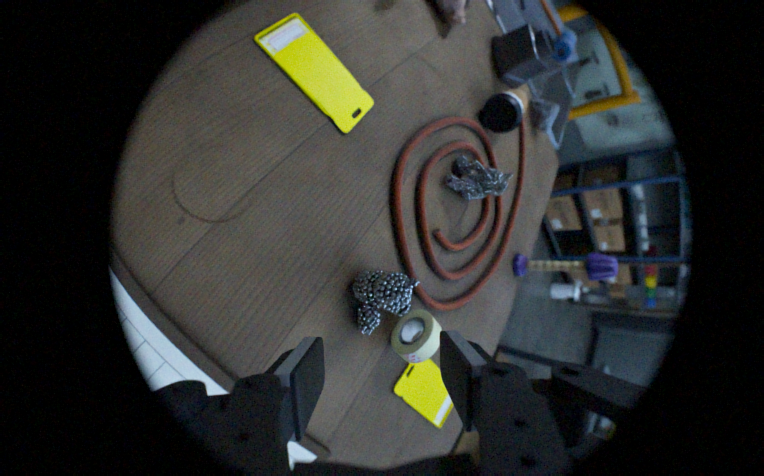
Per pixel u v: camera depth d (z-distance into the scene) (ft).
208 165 0.611
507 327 7.052
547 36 1.391
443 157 1.182
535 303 8.256
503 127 1.337
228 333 0.628
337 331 0.825
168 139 0.550
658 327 10.513
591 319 13.108
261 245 0.692
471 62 1.374
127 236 0.491
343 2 0.866
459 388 0.265
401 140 1.024
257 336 0.673
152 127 0.523
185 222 0.577
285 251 0.733
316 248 0.791
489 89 1.478
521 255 1.565
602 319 12.822
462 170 1.219
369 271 0.831
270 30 0.701
